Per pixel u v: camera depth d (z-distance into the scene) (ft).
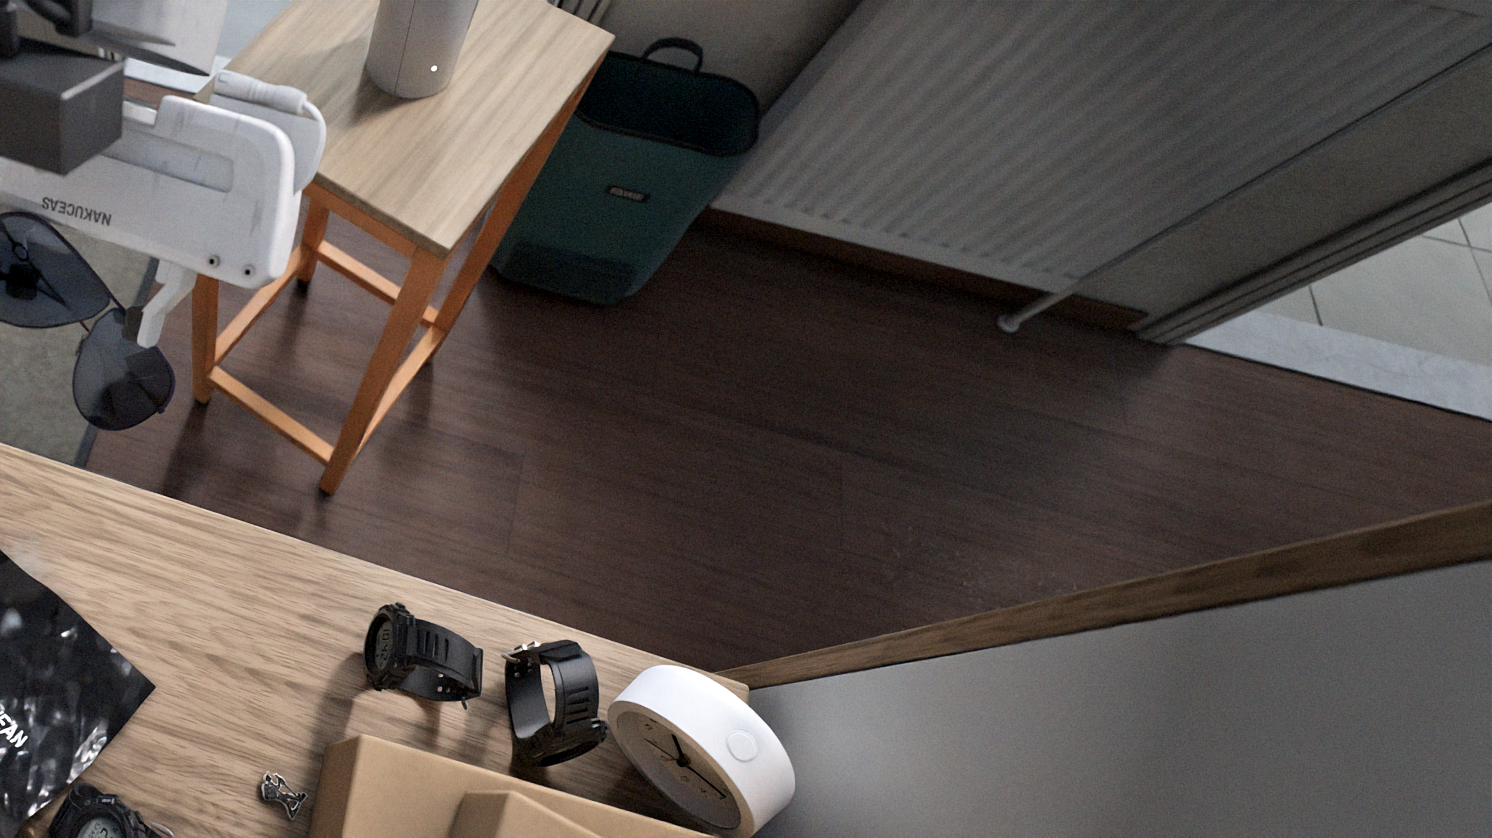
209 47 1.258
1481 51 3.174
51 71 1.022
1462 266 5.357
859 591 4.470
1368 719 0.855
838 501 4.685
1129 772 1.060
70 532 1.907
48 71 1.022
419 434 4.860
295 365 5.054
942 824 1.298
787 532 4.609
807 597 4.456
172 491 4.712
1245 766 0.944
